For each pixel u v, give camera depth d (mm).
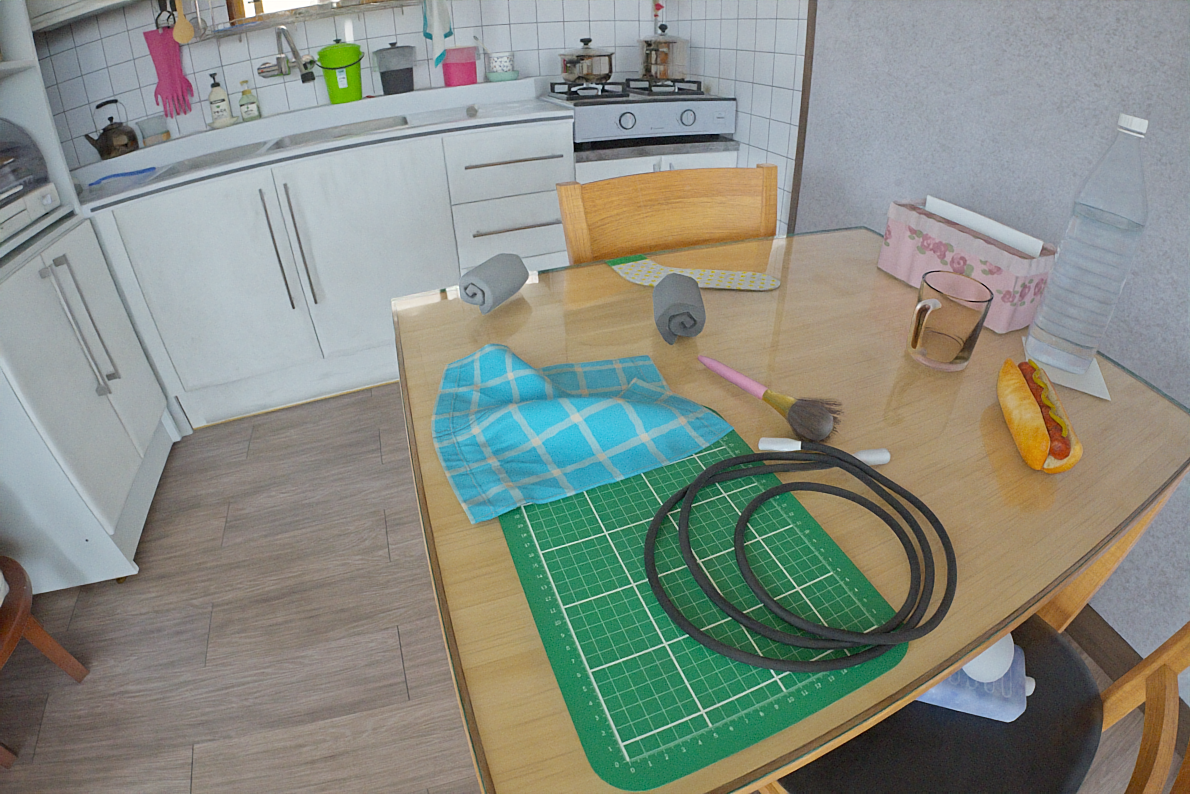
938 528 383
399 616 1138
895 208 749
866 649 311
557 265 1848
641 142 1782
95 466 1062
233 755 839
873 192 1336
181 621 1079
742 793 259
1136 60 629
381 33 1721
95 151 1508
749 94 1701
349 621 1121
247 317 1542
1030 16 782
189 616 1093
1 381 798
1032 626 578
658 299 632
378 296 1676
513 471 451
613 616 344
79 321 1089
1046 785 414
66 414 981
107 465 1117
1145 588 802
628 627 337
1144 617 803
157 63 1403
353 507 1411
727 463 446
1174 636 417
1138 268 745
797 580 360
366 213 1526
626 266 812
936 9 971
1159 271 707
